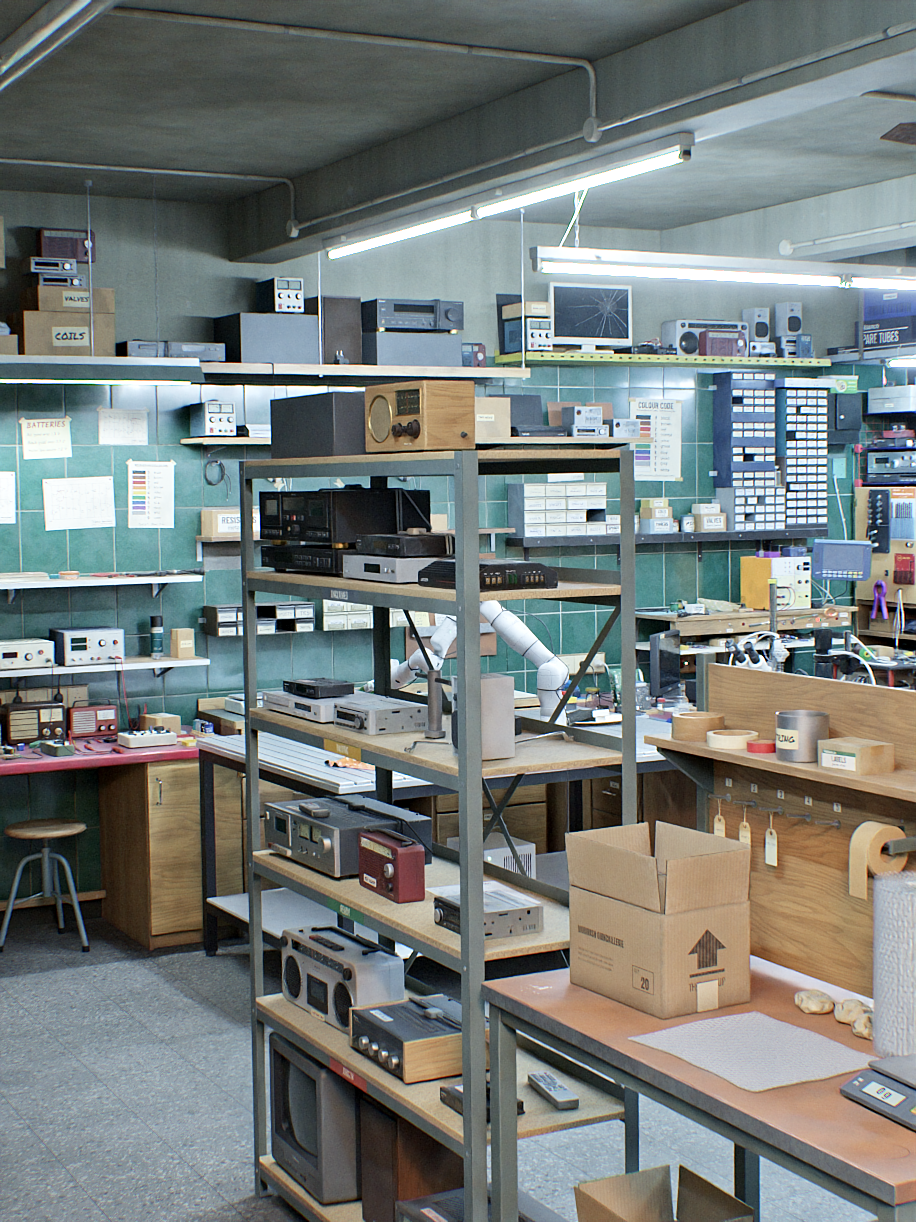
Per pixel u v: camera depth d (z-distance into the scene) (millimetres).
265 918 6804
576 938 3558
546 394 8734
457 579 3618
